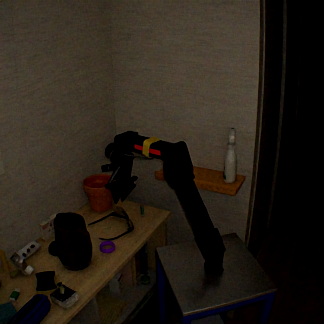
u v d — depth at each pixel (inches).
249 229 64.97
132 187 53.72
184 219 67.51
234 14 49.04
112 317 54.18
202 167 61.50
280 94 86.61
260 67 51.41
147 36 57.33
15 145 45.65
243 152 56.74
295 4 93.71
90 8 53.88
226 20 50.01
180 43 55.05
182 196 44.87
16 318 33.60
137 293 60.39
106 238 52.68
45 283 41.33
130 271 60.42
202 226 44.18
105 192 57.55
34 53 45.50
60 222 46.23
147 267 64.86
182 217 67.57
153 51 57.87
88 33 54.92
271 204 98.99
